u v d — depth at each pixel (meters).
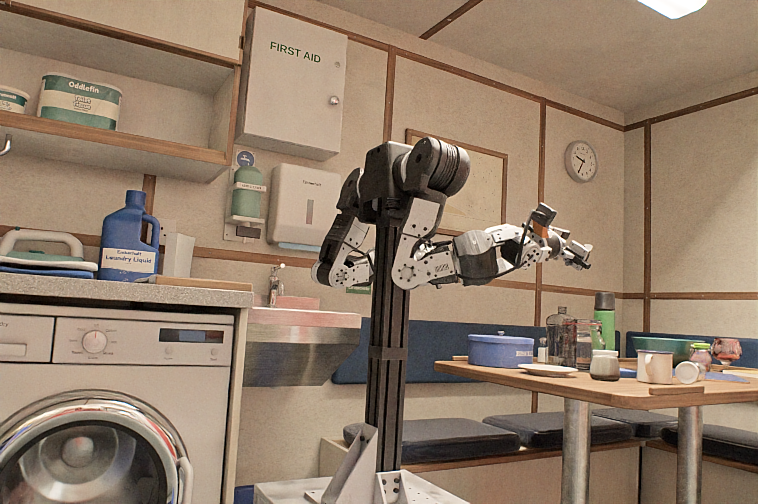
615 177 3.008
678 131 2.780
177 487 1.206
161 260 1.811
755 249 2.397
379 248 1.187
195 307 1.793
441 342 2.292
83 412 1.125
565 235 1.163
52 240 1.553
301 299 2.029
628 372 1.468
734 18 2.066
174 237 1.665
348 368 2.072
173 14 1.561
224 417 1.315
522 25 2.243
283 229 1.919
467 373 1.536
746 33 2.164
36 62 1.648
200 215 1.884
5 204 1.598
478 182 2.494
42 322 1.135
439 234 2.383
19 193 1.618
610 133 3.011
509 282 2.564
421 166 1.035
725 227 2.524
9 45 1.585
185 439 1.267
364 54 2.252
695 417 1.777
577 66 2.570
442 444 1.791
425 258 1.019
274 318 1.615
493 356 1.583
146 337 1.236
